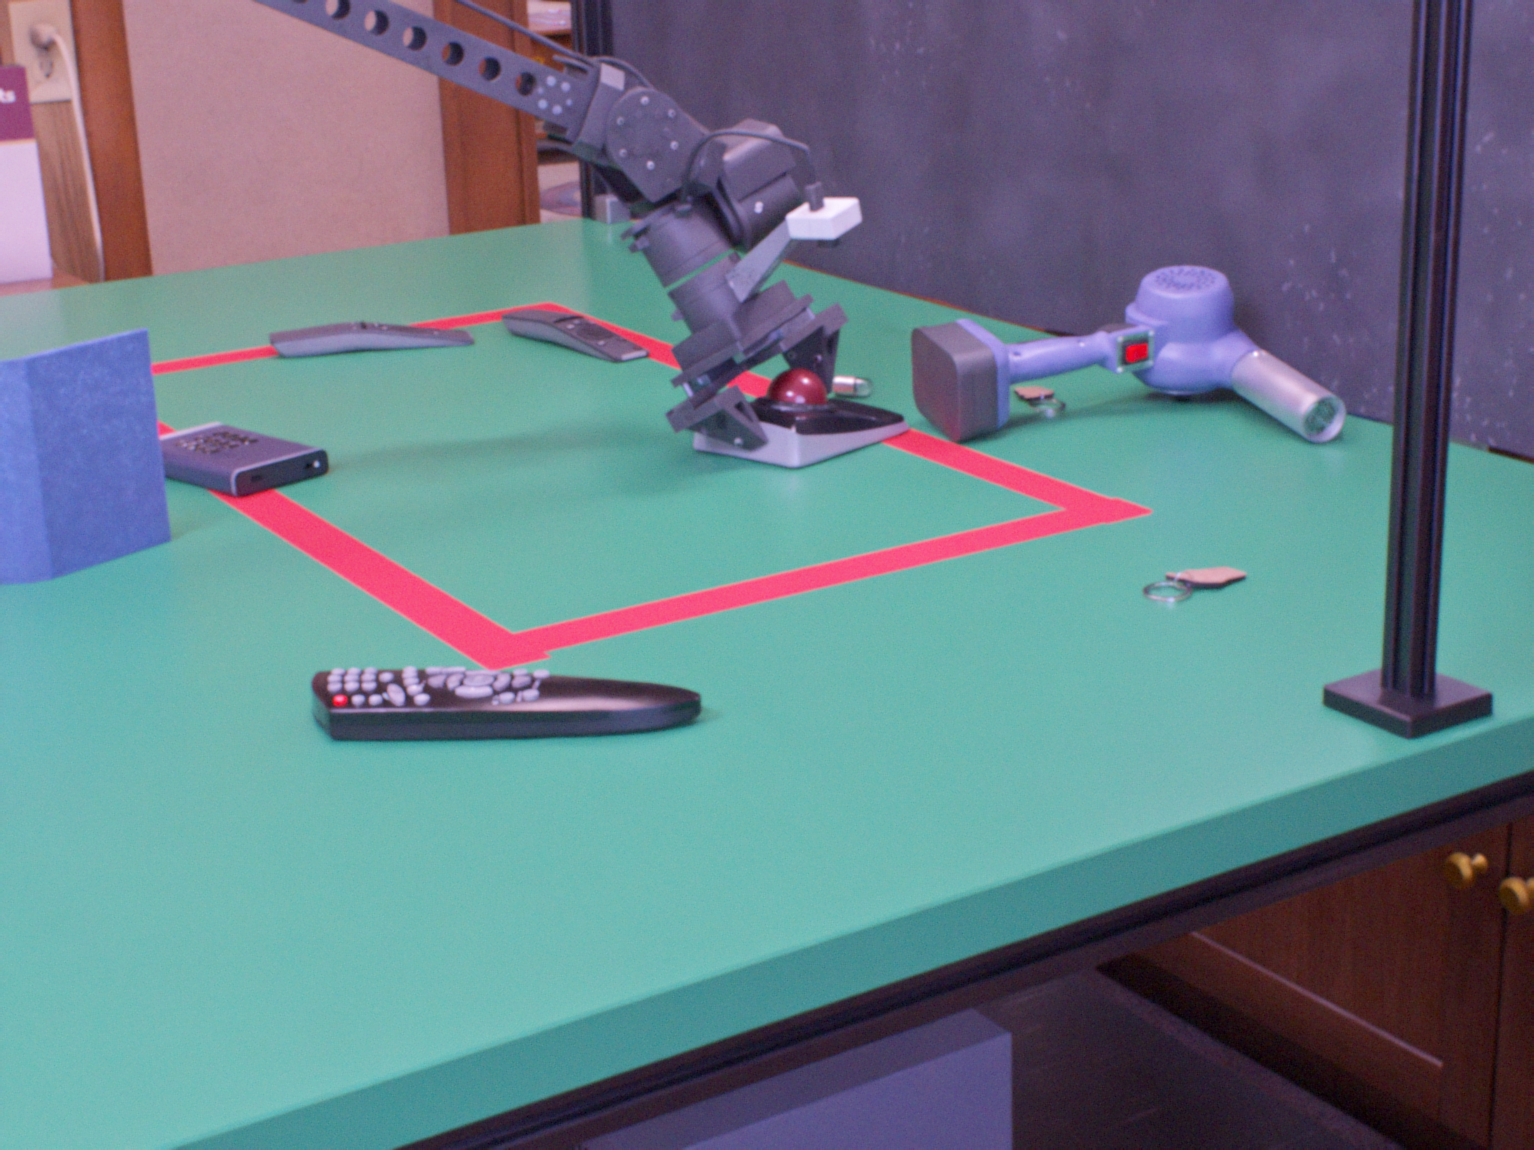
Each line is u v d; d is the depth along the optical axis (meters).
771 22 2.369
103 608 1.465
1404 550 1.217
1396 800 1.196
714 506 1.626
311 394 1.957
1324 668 1.304
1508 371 1.679
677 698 1.249
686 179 1.678
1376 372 1.773
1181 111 1.897
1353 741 1.208
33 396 1.488
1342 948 2.247
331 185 4.425
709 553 1.529
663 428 1.821
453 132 4.477
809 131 2.340
